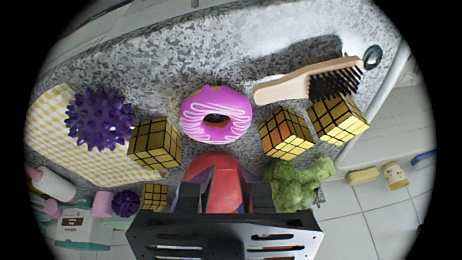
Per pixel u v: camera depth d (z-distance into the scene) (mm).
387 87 256
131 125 218
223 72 213
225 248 123
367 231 520
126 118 192
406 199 536
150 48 177
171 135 267
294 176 348
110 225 562
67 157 318
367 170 539
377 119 599
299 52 199
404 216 512
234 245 125
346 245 515
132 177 399
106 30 475
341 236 531
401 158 529
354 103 260
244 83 230
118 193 462
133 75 201
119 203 443
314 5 155
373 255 481
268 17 164
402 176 498
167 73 206
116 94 220
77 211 549
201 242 129
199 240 128
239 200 325
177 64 198
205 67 205
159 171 406
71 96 206
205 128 261
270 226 122
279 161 372
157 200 455
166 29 164
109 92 196
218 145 348
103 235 569
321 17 165
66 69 178
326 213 575
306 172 398
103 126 173
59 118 231
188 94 236
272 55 200
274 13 161
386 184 578
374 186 585
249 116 240
